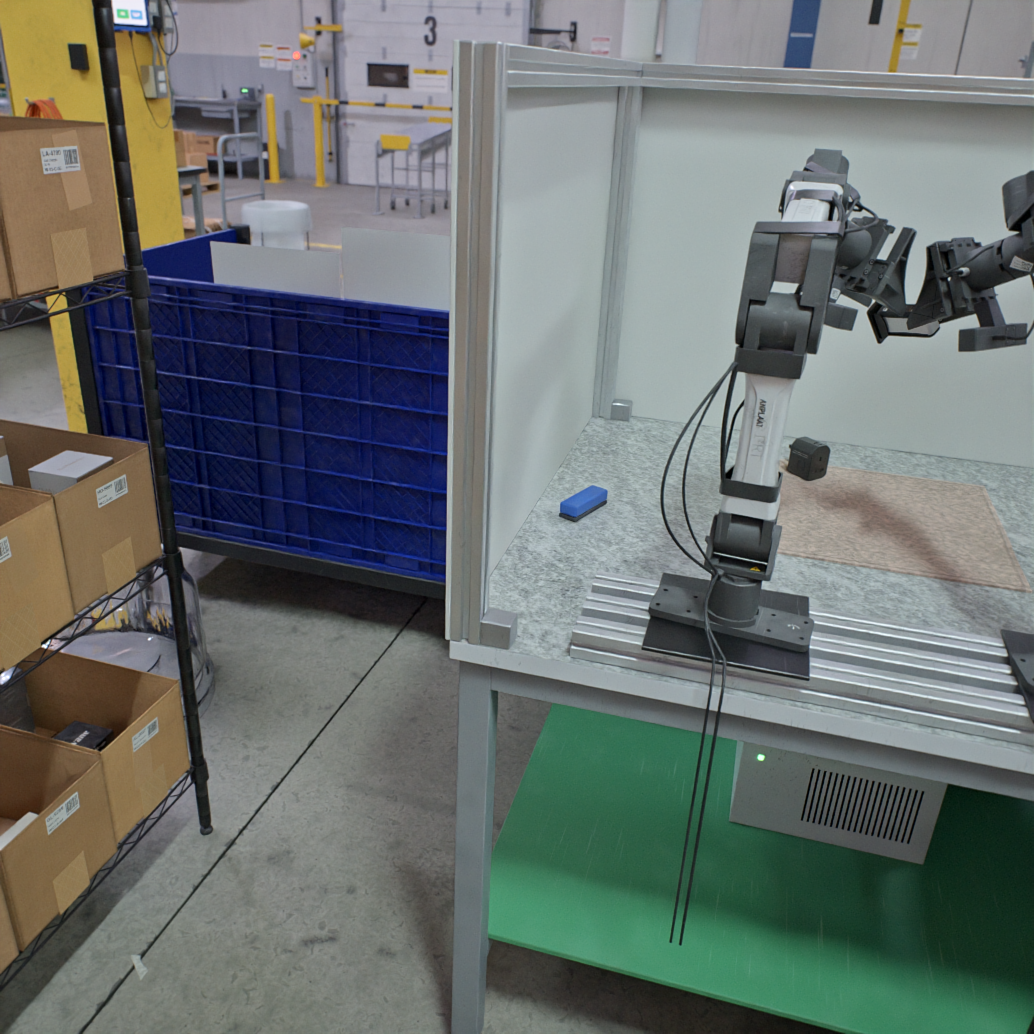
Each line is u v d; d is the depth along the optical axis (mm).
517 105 1135
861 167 1720
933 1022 1373
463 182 966
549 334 1496
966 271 1254
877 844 1659
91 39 3067
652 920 1517
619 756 1880
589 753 1884
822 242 995
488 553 1171
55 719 1932
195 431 2565
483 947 1462
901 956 1475
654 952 1462
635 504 1613
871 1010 1387
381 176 12391
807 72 1648
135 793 1705
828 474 1765
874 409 1887
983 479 1786
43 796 1666
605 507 1596
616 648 1156
